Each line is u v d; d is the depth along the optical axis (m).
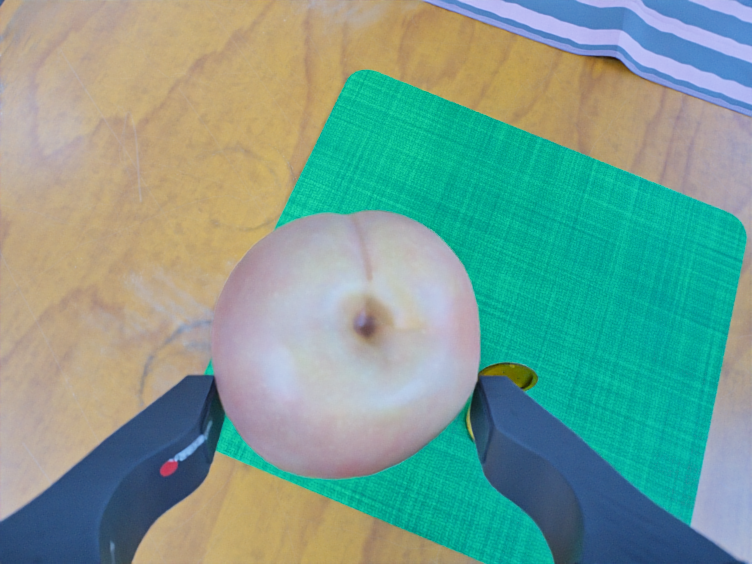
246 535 0.261
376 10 0.351
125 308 0.285
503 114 0.339
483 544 0.268
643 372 0.300
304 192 0.310
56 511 0.110
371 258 0.131
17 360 0.273
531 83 0.347
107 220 0.297
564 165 0.331
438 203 0.316
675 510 0.281
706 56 0.364
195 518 0.261
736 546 0.281
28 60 0.319
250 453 0.270
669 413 0.295
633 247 0.320
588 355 0.300
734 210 0.335
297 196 0.309
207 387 0.146
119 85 0.320
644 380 0.299
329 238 0.129
